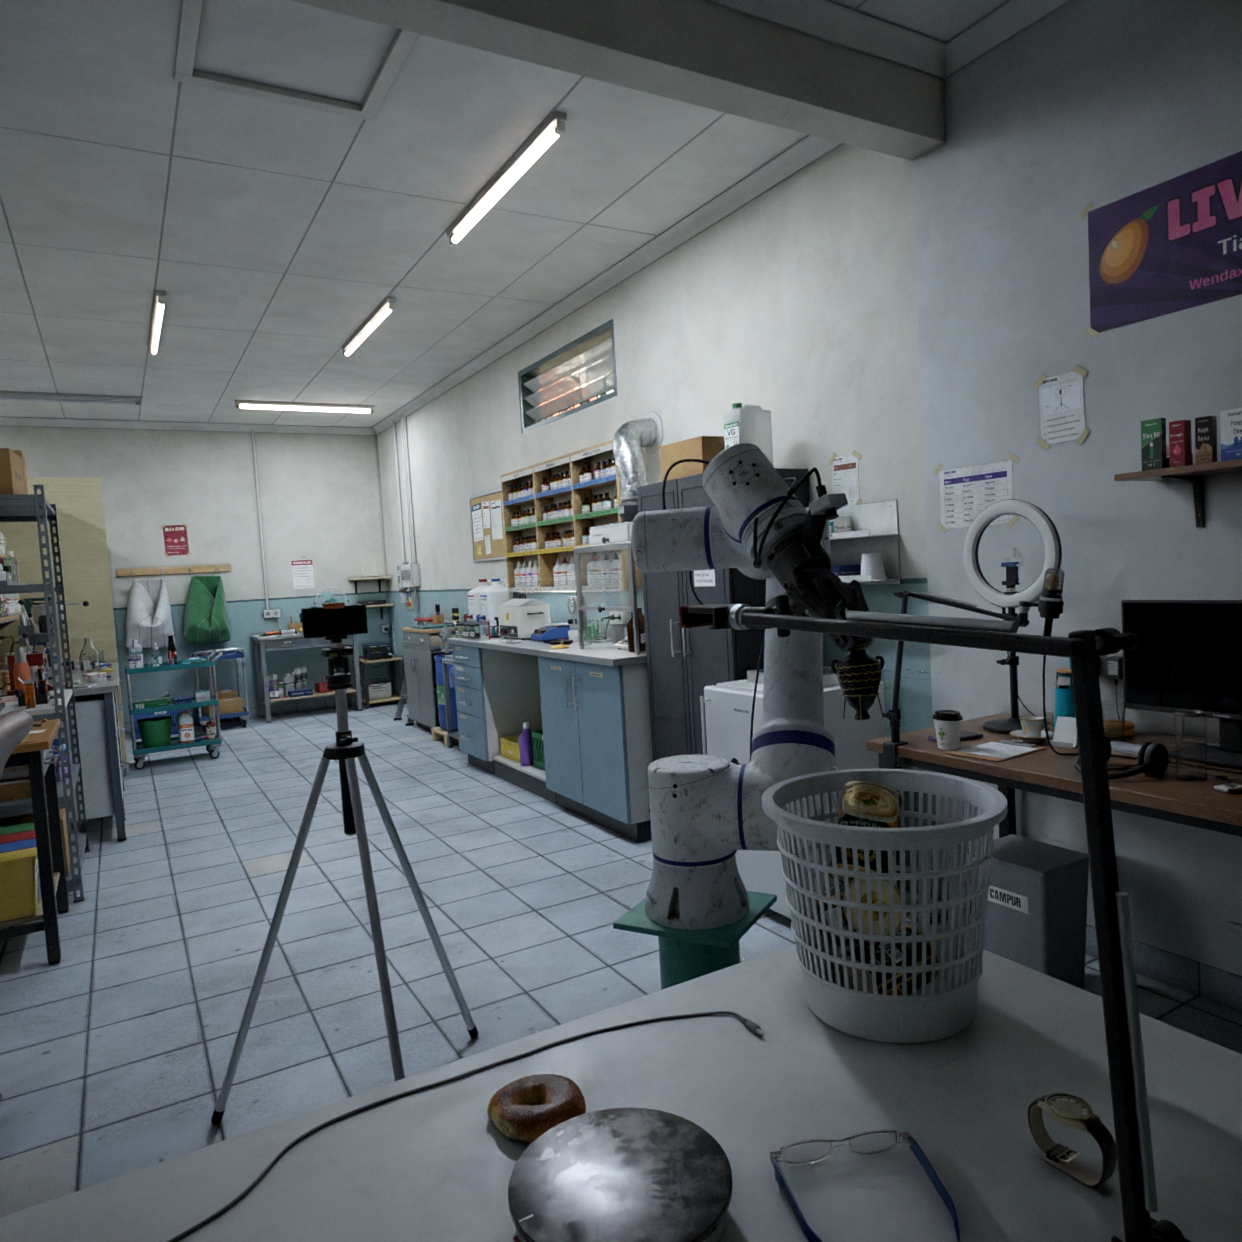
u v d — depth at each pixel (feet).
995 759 7.725
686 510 4.539
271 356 20.953
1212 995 8.206
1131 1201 1.952
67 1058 8.359
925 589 10.723
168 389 23.727
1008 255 9.401
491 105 10.340
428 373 23.596
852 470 11.600
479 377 22.675
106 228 13.168
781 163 12.128
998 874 8.533
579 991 9.085
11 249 13.752
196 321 17.922
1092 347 8.692
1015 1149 2.790
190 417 27.678
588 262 15.794
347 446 31.131
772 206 12.545
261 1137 3.073
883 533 11.212
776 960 4.194
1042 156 8.983
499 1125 3.009
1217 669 7.276
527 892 11.989
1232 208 7.540
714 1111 3.069
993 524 9.821
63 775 12.544
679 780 5.253
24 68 9.119
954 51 9.640
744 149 11.811
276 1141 3.046
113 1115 7.396
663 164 12.112
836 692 10.447
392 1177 2.827
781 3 8.612
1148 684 7.775
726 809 5.198
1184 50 7.769
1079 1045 3.344
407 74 9.610
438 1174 2.828
